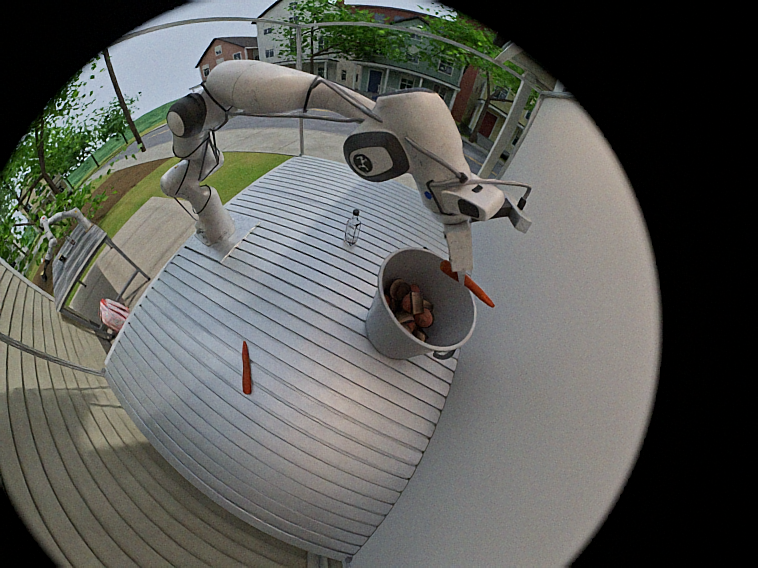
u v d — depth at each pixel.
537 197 0.264
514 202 0.152
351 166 0.228
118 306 1.294
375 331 0.527
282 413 0.542
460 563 0.107
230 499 0.438
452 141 0.118
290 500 0.447
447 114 0.095
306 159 1.048
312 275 0.699
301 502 0.446
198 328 0.630
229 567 0.324
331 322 0.638
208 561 0.308
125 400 0.525
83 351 0.858
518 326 0.335
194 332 0.624
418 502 0.353
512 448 0.205
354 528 0.407
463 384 0.494
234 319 0.641
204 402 0.551
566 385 0.138
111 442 0.531
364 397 0.558
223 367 0.586
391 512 0.413
